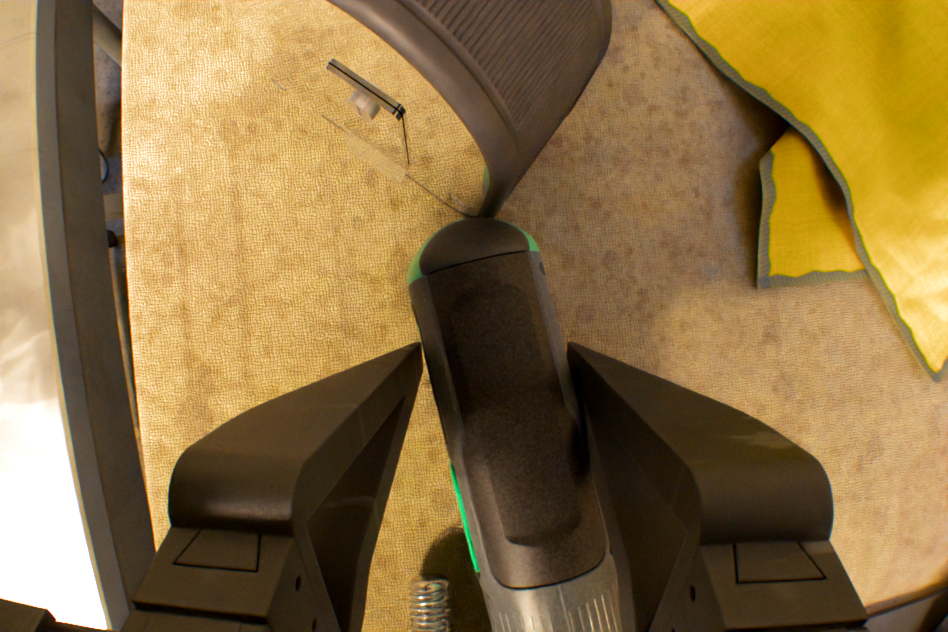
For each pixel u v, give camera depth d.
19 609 0.063
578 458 0.122
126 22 0.151
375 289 0.154
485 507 0.121
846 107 0.151
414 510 0.153
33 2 0.184
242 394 0.151
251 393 0.151
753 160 0.161
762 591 0.062
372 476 0.115
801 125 0.148
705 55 0.161
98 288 0.219
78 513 0.181
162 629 0.061
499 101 0.092
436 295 0.122
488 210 0.131
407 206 0.155
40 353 0.182
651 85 0.160
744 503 0.068
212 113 0.152
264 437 0.082
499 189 0.113
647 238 0.158
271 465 0.074
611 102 0.159
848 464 0.161
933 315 0.162
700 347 0.159
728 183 0.160
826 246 0.159
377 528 0.114
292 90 0.145
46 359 0.182
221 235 0.151
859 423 0.161
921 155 0.157
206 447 0.077
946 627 0.147
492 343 0.120
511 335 0.120
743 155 0.161
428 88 0.089
